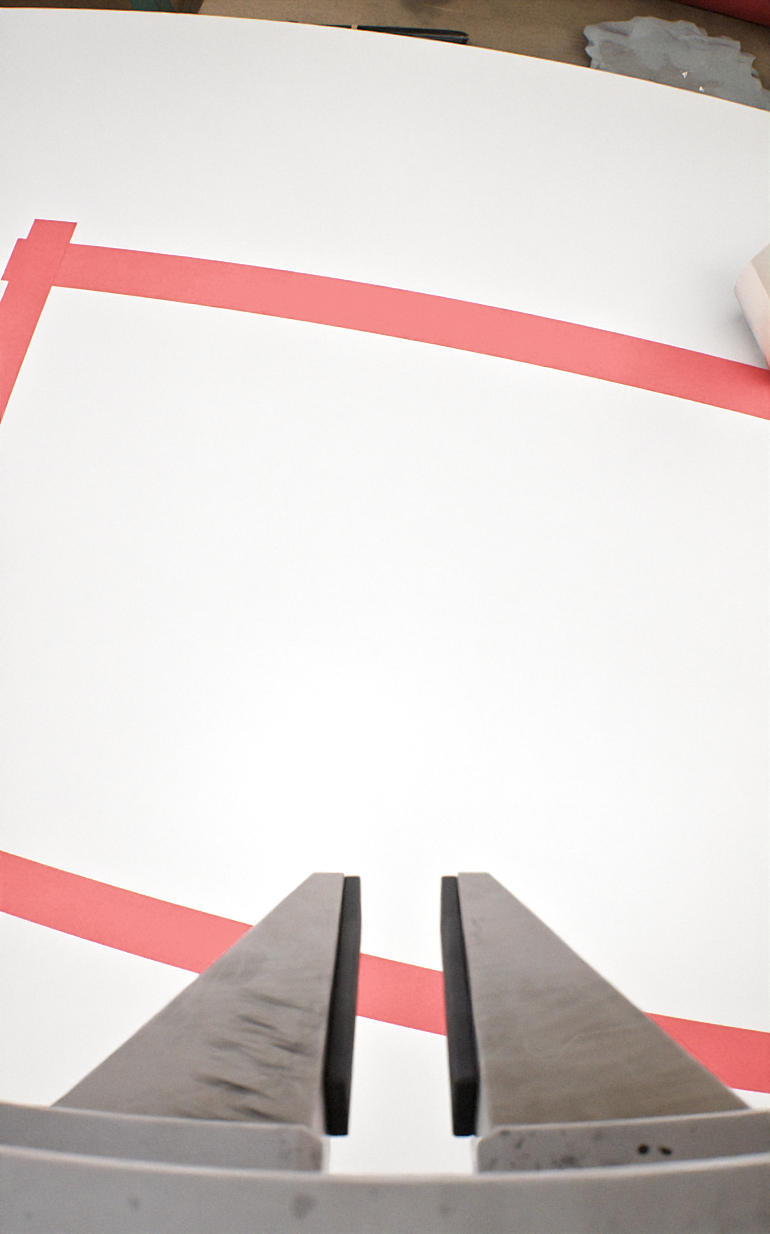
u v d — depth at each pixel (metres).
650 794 0.397
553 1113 0.061
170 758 0.411
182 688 0.417
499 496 0.427
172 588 0.426
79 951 0.396
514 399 0.436
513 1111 0.062
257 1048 0.069
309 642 0.418
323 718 0.411
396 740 0.408
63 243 0.468
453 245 0.454
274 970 0.081
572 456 0.429
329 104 0.477
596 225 0.453
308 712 0.412
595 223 0.453
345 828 0.401
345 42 0.487
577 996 0.076
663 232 0.451
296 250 0.458
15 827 0.408
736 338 0.437
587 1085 0.064
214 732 0.412
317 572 0.424
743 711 0.401
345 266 0.455
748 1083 0.368
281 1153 0.055
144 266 0.462
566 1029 0.071
